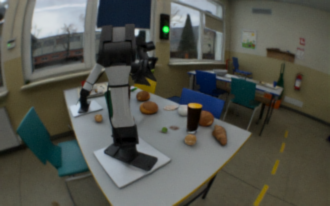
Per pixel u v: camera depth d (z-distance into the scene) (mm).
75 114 782
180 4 2213
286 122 2146
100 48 294
